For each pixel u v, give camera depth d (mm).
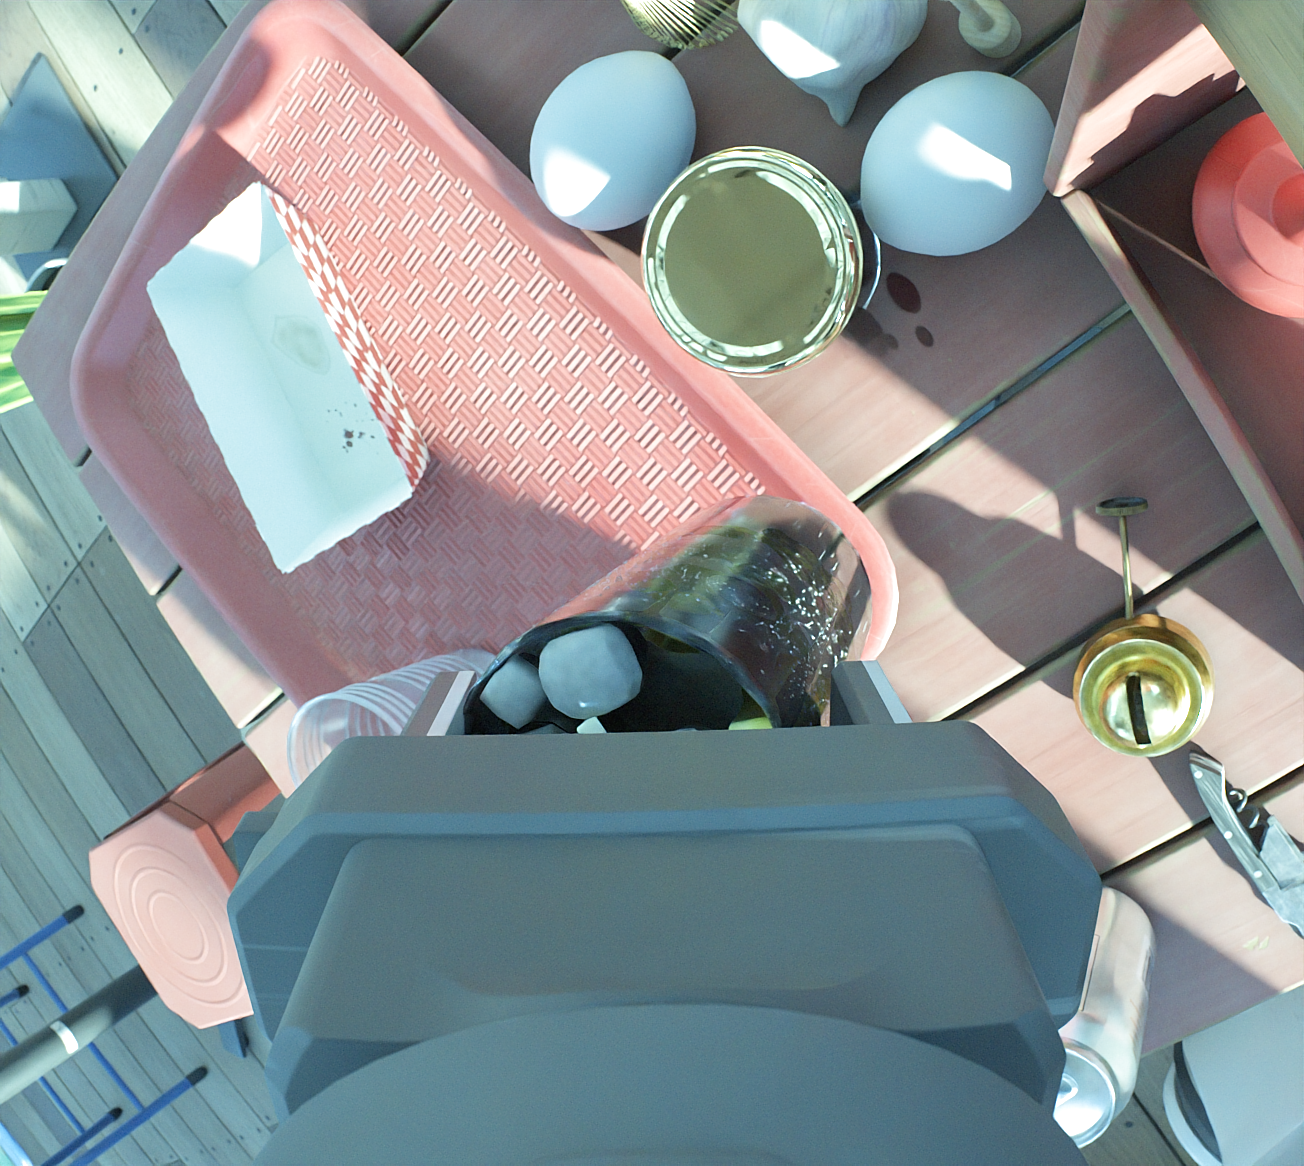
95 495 706
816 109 468
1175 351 375
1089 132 268
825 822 149
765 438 488
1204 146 402
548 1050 87
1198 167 405
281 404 610
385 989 120
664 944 127
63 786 2051
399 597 615
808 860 142
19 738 2078
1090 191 425
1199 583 451
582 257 501
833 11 404
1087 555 468
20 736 2074
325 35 535
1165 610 460
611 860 144
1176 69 247
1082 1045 393
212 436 645
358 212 568
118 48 1563
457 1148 78
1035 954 156
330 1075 114
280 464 601
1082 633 481
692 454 527
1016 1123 89
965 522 486
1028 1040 113
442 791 155
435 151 539
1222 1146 557
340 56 546
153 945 1298
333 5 521
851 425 497
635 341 514
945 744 164
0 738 2111
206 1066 2103
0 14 1660
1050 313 451
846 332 487
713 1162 73
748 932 129
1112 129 287
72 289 673
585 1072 84
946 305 467
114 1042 2243
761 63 472
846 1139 78
